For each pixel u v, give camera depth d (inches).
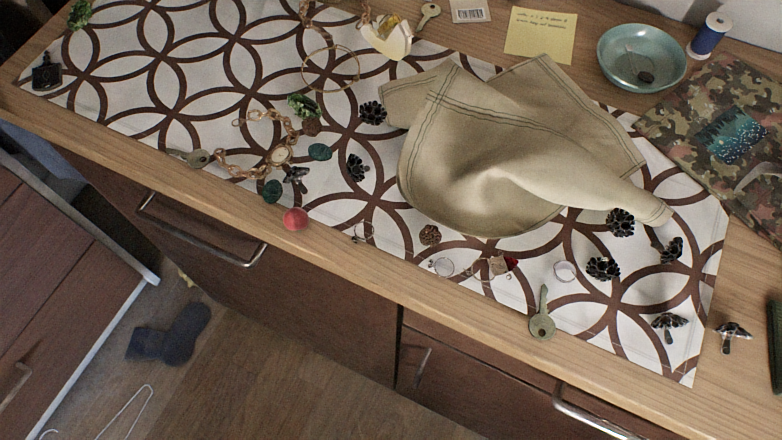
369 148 20.80
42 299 40.12
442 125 20.67
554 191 18.62
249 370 51.57
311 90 22.08
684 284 18.35
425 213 17.92
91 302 45.56
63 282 41.46
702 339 17.56
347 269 18.64
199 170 20.40
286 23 23.76
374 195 19.87
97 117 21.43
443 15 24.10
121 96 21.90
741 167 20.38
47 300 40.71
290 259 24.04
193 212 24.80
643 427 21.54
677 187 20.07
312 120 20.57
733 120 21.43
